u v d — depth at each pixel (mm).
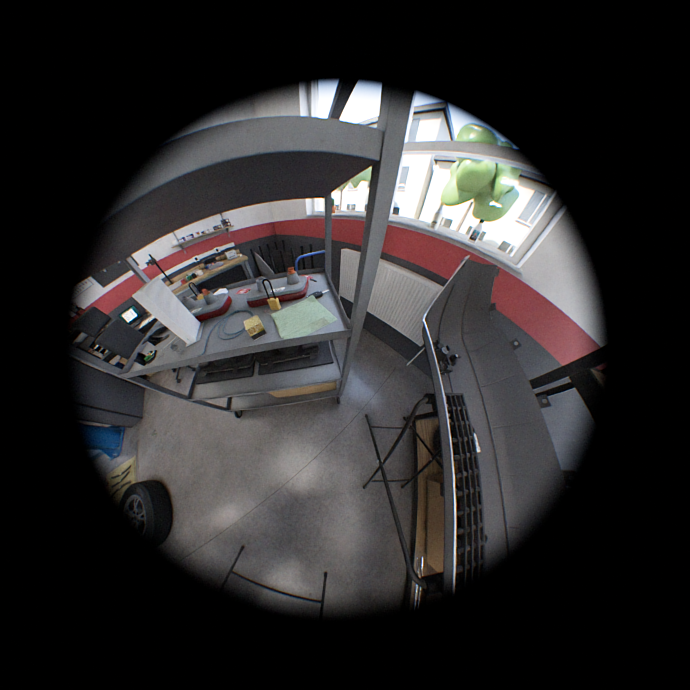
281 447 946
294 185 180
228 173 75
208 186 86
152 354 298
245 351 333
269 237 1839
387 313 1218
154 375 1166
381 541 498
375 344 1665
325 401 1222
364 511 658
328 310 461
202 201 128
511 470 184
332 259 1430
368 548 470
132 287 720
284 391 910
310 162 90
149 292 181
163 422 848
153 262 727
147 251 682
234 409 929
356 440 1015
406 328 1154
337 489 769
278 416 1107
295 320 419
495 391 337
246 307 475
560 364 304
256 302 495
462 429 283
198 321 400
